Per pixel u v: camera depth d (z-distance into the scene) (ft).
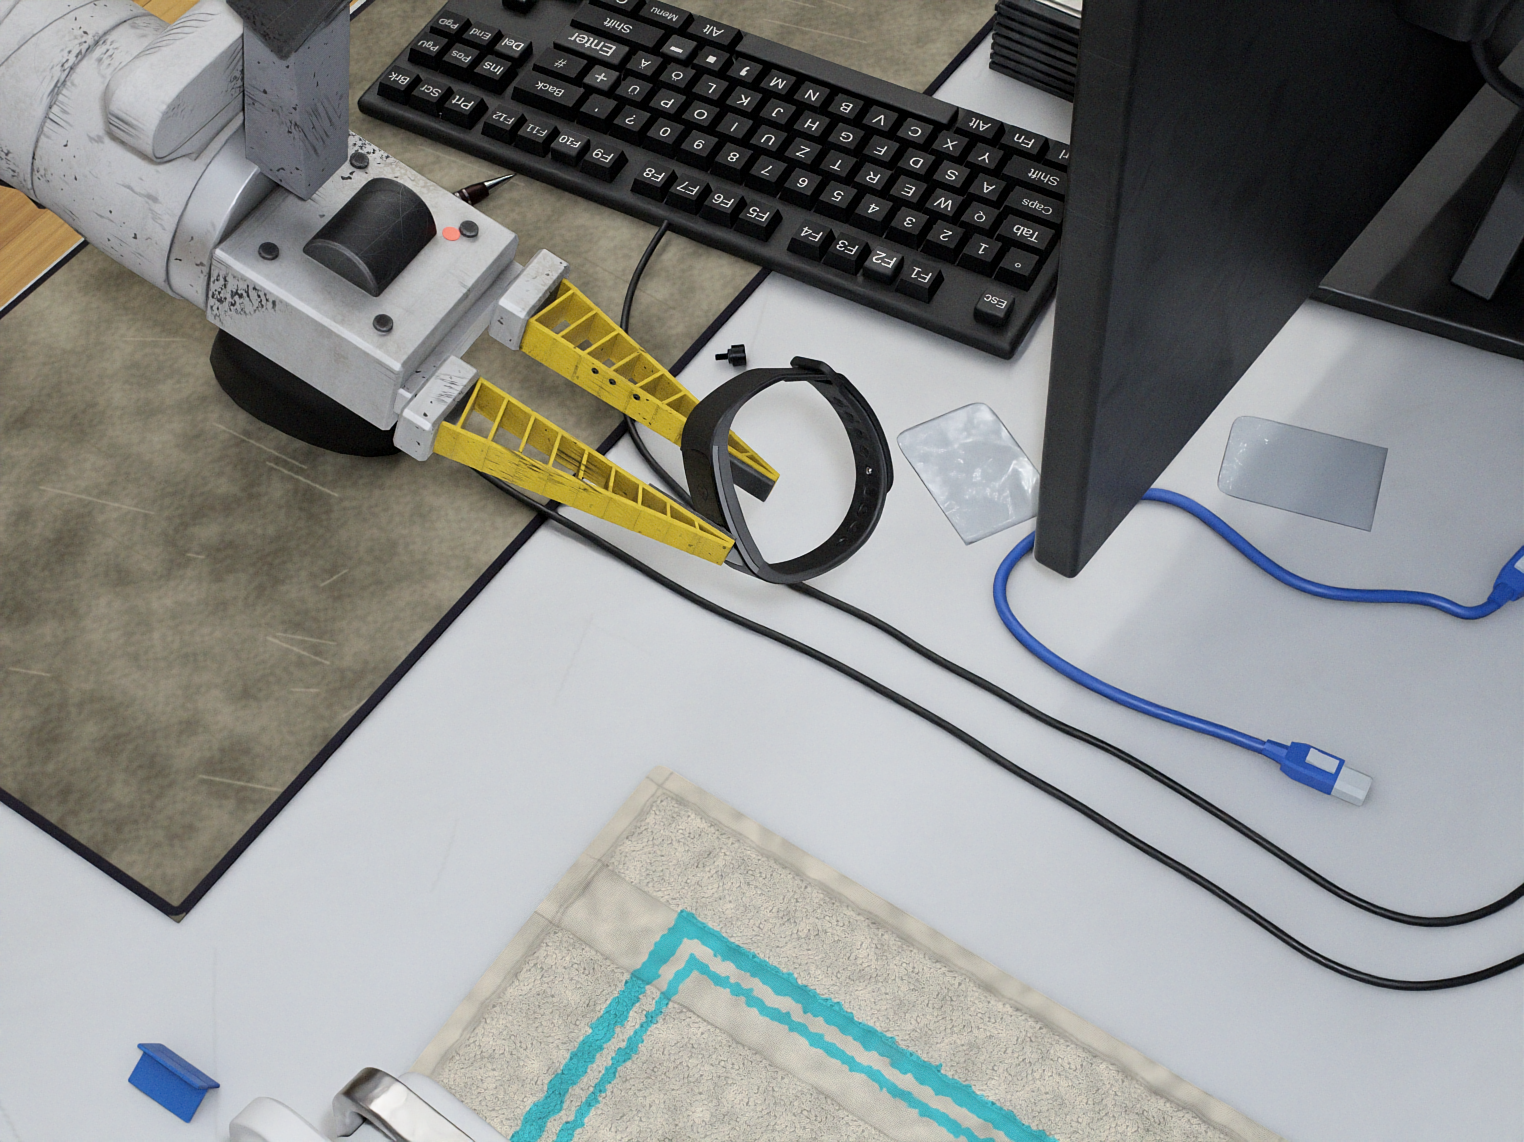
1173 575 2.968
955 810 2.753
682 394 2.186
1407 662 2.880
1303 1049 2.559
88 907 2.682
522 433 2.144
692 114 3.416
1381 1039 2.565
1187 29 2.065
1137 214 2.200
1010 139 3.384
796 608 2.940
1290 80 2.402
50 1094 2.538
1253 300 2.706
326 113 2.021
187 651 2.896
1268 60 2.306
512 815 2.754
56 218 6.780
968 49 3.596
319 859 2.719
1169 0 1.991
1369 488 3.054
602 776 2.787
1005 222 3.278
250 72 1.961
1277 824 2.737
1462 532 3.007
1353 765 2.787
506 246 2.174
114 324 3.246
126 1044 2.574
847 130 3.395
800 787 2.775
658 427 2.196
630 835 2.720
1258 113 2.365
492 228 2.180
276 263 2.078
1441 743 2.806
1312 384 3.169
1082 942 2.643
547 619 2.932
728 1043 2.554
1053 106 3.525
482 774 2.790
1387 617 2.924
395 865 2.713
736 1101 2.512
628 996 2.591
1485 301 3.199
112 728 2.825
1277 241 2.667
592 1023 2.571
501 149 3.407
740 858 2.699
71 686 2.865
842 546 2.220
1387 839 2.723
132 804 2.758
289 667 2.880
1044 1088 2.518
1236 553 2.989
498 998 2.590
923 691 2.859
